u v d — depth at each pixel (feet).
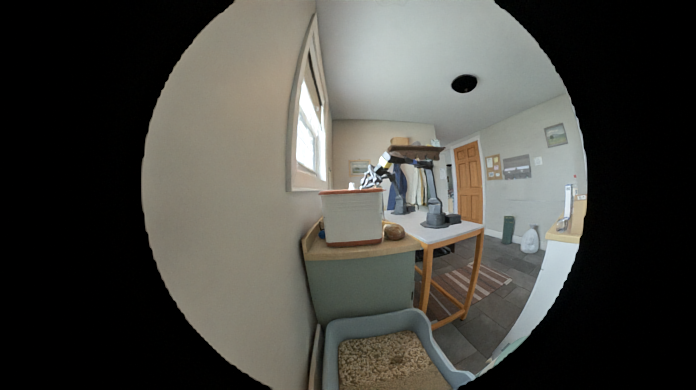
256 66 0.660
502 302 2.273
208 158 0.423
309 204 2.322
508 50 1.740
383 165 2.287
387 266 1.725
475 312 2.429
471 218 9.428
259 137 0.871
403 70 3.787
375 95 5.233
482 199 8.370
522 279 2.666
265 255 0.852
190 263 0.248
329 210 1.781
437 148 7.208
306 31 1.466
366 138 7.333
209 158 0.430
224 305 0.339
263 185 0.941
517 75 2.511
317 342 1.153
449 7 1.304
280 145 1.247
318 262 1.615
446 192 15.743
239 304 0.444
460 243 7.402
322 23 2.020
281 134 1.258
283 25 0.793
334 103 5.642
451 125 7.883
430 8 1.502
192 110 0.280
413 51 2.962
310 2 1.173
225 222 0.521
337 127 7.158
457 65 3.184
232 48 0.370
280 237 1.148
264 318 0.596
